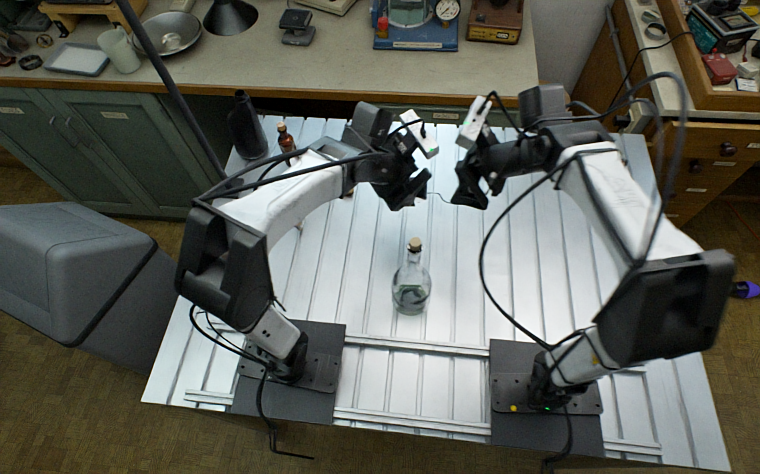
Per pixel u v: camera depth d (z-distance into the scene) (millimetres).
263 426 1441
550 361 642
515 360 804
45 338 1813
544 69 1739
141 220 2093
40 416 1656
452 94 1184
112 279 1188
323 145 588
